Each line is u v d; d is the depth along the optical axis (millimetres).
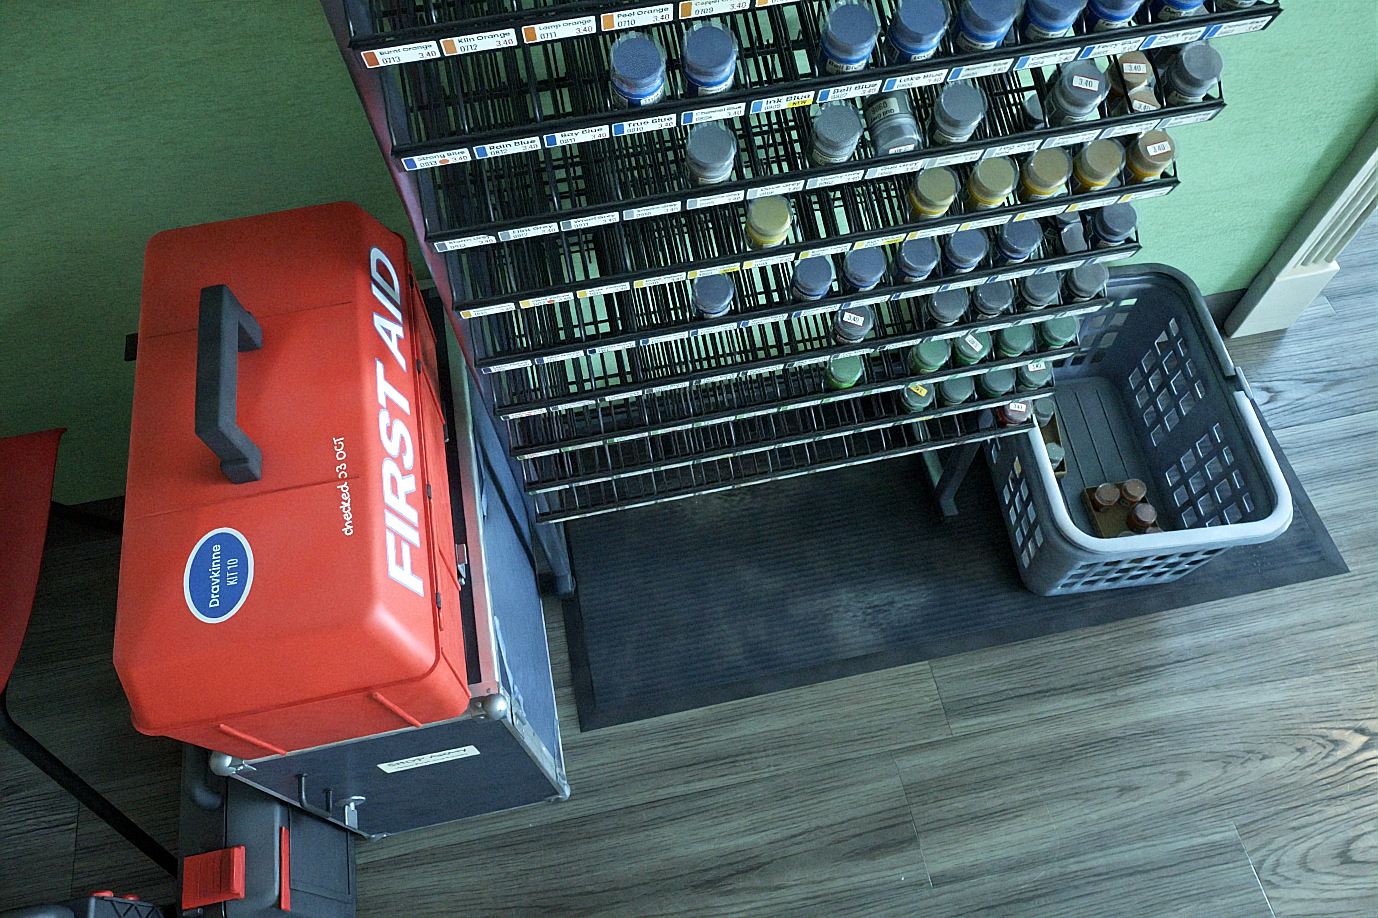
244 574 720
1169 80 695
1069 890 1300
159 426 782
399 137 702
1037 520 1364
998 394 1035
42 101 910
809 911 1296
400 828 1325
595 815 1360
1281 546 1516
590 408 1552
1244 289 1631
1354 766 1365
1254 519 1331
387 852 1344
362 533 733
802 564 1522
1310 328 1711
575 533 1557
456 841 1349
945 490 1491
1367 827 1327
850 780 1373
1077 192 774
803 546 1536
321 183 1058
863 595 1496
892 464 1600
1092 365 1634
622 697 1431
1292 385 1657
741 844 1338
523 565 1360
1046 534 1286
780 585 1507
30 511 1104
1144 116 717
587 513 1085
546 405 876
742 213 1178
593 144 921
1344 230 1506
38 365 1216
